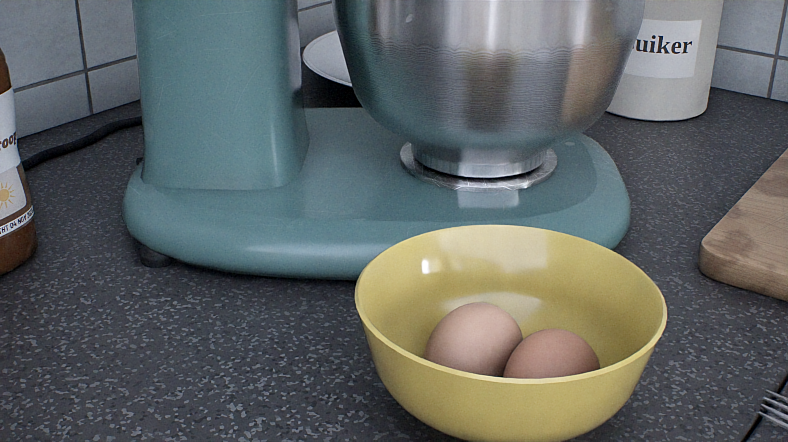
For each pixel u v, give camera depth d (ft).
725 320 1.847
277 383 1.653
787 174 2.332
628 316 1.581
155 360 1.711
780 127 2.790
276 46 1.995
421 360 1.337
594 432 1.542
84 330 1.796
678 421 1.569
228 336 1.782
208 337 1.778
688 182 2.431
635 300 1.568
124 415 1.570
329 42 3.293
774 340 1.786
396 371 1.396
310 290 1.935
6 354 1.723
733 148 2.640
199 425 1.549
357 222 1.947
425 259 1.685
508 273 1.727
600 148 2.344
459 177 2.115
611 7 1.833
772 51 2.956
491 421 1.351
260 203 2.019
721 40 3.039
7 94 1.884
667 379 1.673
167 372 1.679
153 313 1.852
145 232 2.002
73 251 2.074
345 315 1.851
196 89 2.002
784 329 1.820
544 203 2.031
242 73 1.986
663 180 2.441
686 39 2.712
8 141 1.914
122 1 2.802
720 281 1.974
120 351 1.735
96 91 2.816
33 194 2.333
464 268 1.720
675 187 2.403
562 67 1.837
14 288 1.931
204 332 1.793
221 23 1.942
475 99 1.859
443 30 1.792
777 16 2.911
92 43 2.760
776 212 2.140
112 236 2.138
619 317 1.605
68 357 1.717
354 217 1.963
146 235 2.000
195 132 2.040
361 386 1.647
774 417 1.581
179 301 1.892
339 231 1.927
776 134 2.739
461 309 1.578
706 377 1.679
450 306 1.718
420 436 1.529
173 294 1.916
